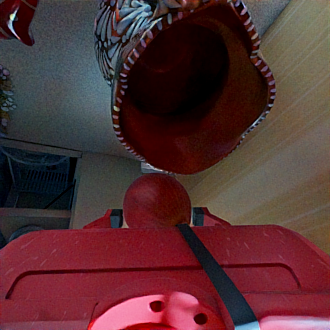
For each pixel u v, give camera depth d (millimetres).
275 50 195
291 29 184
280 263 98
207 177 248
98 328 70
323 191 136
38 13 166
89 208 262
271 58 197
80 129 278
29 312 73
